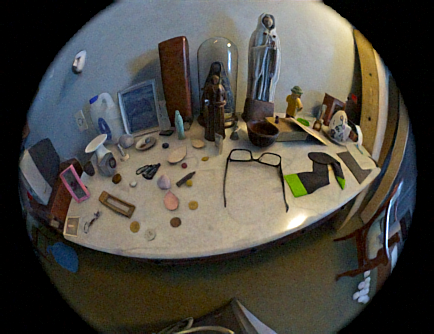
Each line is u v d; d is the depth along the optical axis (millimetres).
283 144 391
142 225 216
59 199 290
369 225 396
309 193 261
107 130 351
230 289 659
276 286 636
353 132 465
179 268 762
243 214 238
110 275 583
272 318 432
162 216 232
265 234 209
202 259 534
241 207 248
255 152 359
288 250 829
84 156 520
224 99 307
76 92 244
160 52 245
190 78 389
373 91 210
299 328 262
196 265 788
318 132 483
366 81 228
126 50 241
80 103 300
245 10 186
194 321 431
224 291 649
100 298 349
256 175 303
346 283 407
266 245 573
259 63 305
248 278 712
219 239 207
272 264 769
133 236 198
